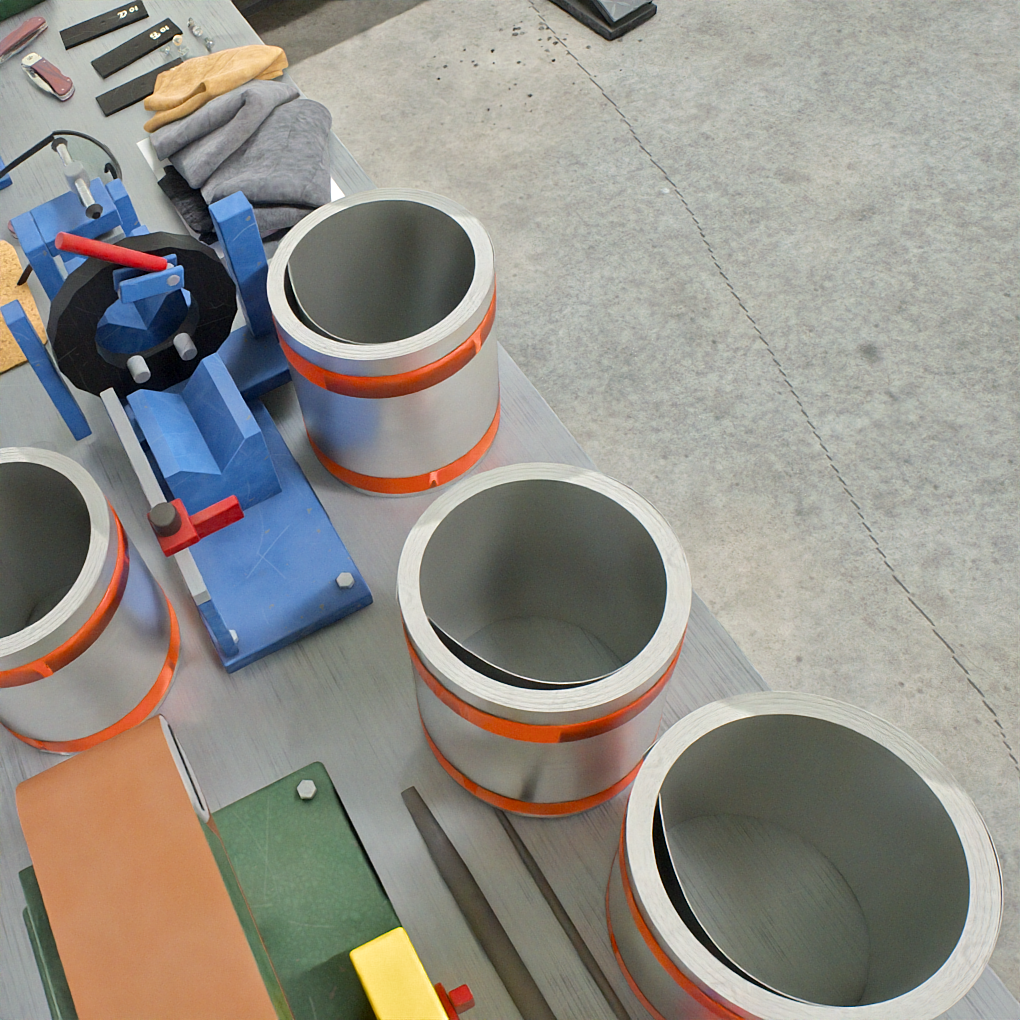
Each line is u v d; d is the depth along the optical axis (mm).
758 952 747
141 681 898
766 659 1732
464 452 962
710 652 860
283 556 971
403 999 691
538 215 2319
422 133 2529
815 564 1793
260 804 849
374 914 788
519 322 2185
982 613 1693
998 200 2075
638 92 2438
